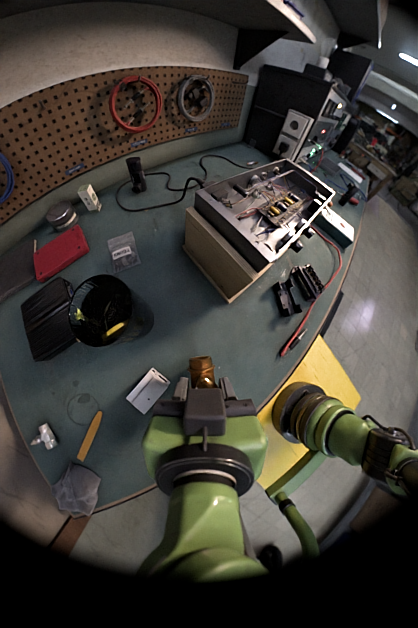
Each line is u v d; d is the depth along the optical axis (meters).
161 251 0.352
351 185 0.428
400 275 1.299
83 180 0.404
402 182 1.844
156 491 0.245
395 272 1.322
